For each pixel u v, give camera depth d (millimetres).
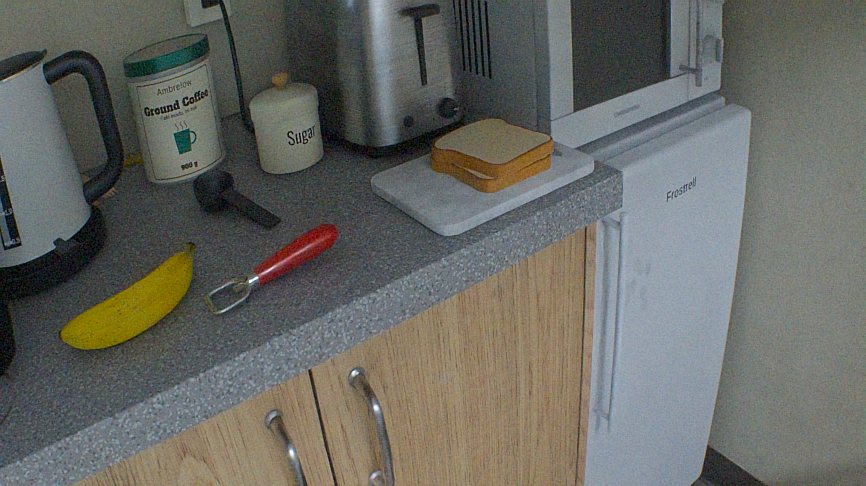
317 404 639
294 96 794
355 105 807
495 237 646
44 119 620
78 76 890
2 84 566
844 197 992
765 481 1326
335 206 728
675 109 1077
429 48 803
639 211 946
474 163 703
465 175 711
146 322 552
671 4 960
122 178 890
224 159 888
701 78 990
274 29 1068
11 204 600
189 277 600
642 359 1085
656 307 1060
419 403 715
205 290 607
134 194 832
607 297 963
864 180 946
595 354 991
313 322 552
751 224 1196
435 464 763
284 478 636
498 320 747
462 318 712
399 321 608
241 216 733
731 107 1086
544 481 917
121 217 774
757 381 1285
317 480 663
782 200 1116
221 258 657
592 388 1017
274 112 783
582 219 717
